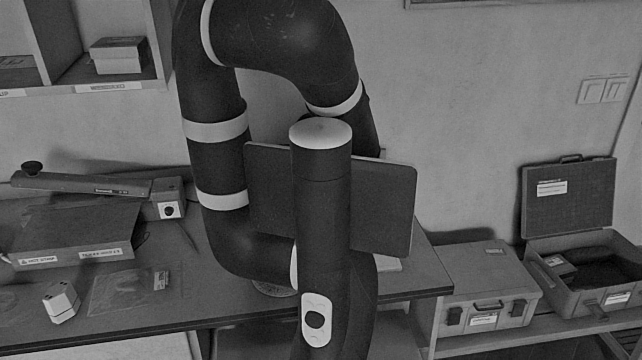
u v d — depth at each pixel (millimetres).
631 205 2041
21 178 1197
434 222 1790
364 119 722
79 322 1006
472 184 1726
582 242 1780
